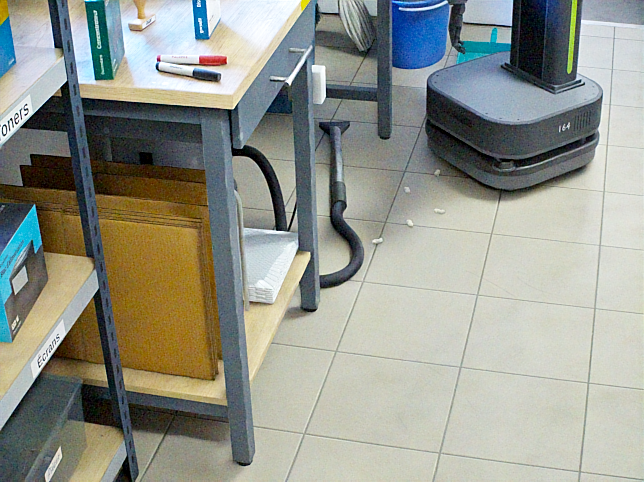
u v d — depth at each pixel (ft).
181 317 7.626
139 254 7.425
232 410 7.732
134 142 9.892
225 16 7.367
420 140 12.041
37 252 6.606
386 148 11.911
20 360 6.157
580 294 9.623
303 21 7.855
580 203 10.876
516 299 9.593
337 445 8.162
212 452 8.135
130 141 9.909
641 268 9.920
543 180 11.005
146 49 6.951
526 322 9.319
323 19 14.994
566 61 10.956
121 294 7.648
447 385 8.683
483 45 13.853
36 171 7.935
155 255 7.397
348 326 9.351
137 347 7.870
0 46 5.909
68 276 6.834
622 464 7.882
